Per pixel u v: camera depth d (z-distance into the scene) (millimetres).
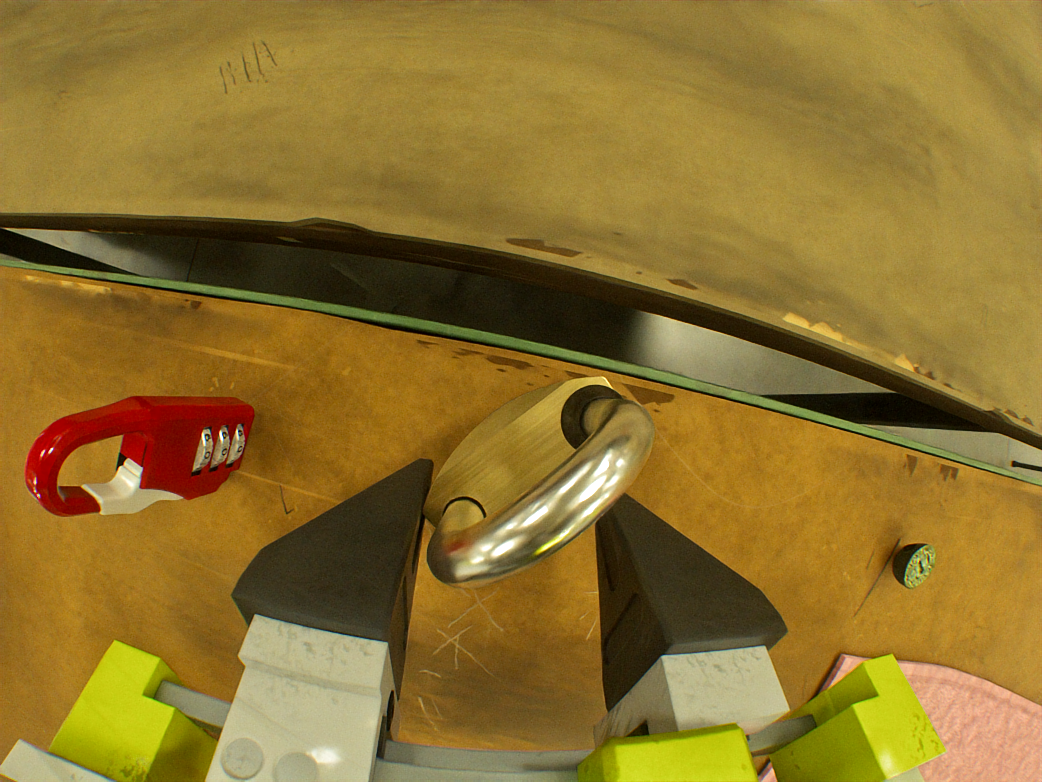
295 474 133
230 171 131
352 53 132
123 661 50
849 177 140
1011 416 146
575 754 61
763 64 138
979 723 144
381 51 132
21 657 127
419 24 133
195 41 128
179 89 129
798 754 60
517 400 96
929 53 143
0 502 127
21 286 126
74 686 129
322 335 133
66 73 125
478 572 53
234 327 132
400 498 92
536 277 155
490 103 134
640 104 136
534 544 50
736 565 139
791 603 140
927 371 142
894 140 141
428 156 134
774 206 139
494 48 134
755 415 139
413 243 140
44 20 122
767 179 138
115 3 125
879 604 143
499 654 137
